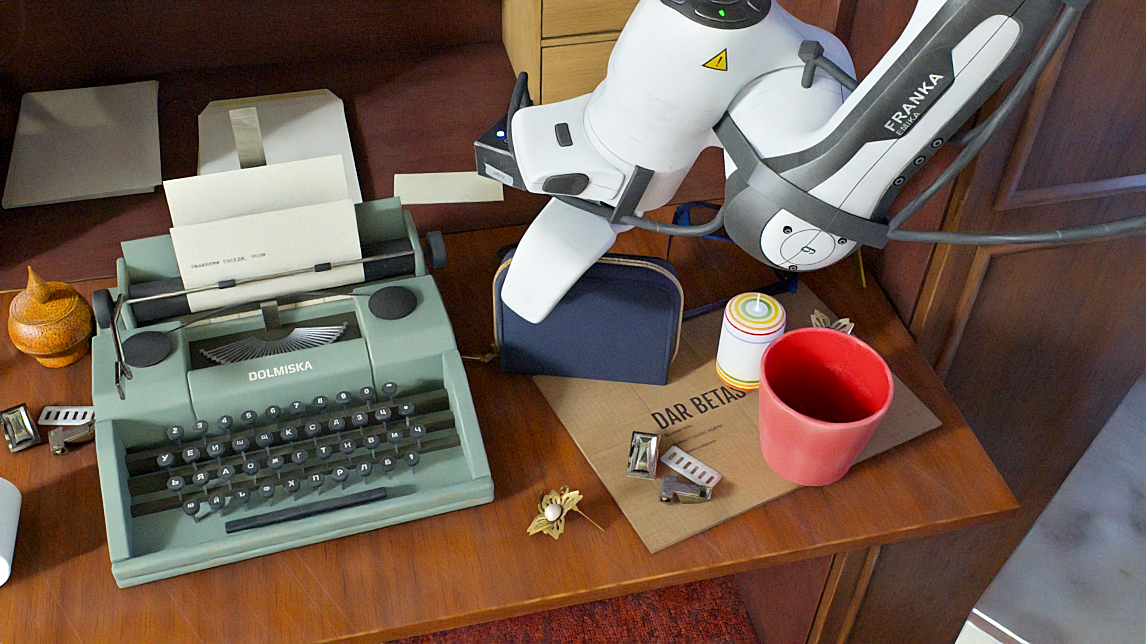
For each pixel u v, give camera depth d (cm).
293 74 137.9
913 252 105.9
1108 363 118.3
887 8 104.1
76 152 123.6
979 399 117.1
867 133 66.8
